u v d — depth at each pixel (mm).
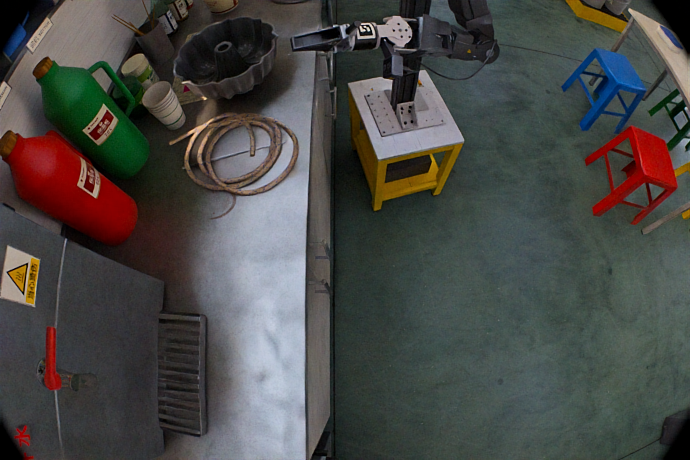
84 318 374
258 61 788
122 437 400
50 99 420
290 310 608
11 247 246
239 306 614
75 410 313
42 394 260
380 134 1147
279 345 589
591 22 2070
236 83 686
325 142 1288
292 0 892
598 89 1745
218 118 738
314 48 558
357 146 1522
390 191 1434
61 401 291
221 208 675
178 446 529
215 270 636
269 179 690
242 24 753
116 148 615
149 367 528
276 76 780
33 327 271
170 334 570
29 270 275
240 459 522
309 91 758
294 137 707
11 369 219
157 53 794
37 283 288
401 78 971
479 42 609
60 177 427
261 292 620
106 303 430
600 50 1343
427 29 568
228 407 555
